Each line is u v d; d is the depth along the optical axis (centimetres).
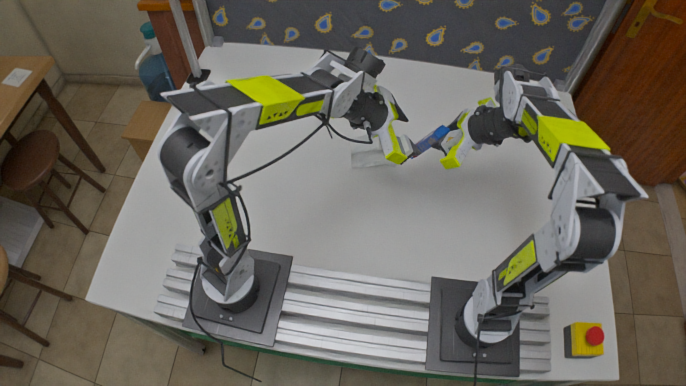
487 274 82.1
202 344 139.8
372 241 86.0
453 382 139.1
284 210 89.7
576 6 90.9
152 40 161.0
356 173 95.5
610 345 72.6
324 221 88.4
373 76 62.9
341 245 85.4
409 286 76.5
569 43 101.3
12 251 160.5
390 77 114.0
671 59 120.5
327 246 85.2
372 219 88.9
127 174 187.2
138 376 136.0
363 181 94.3
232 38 120.6
